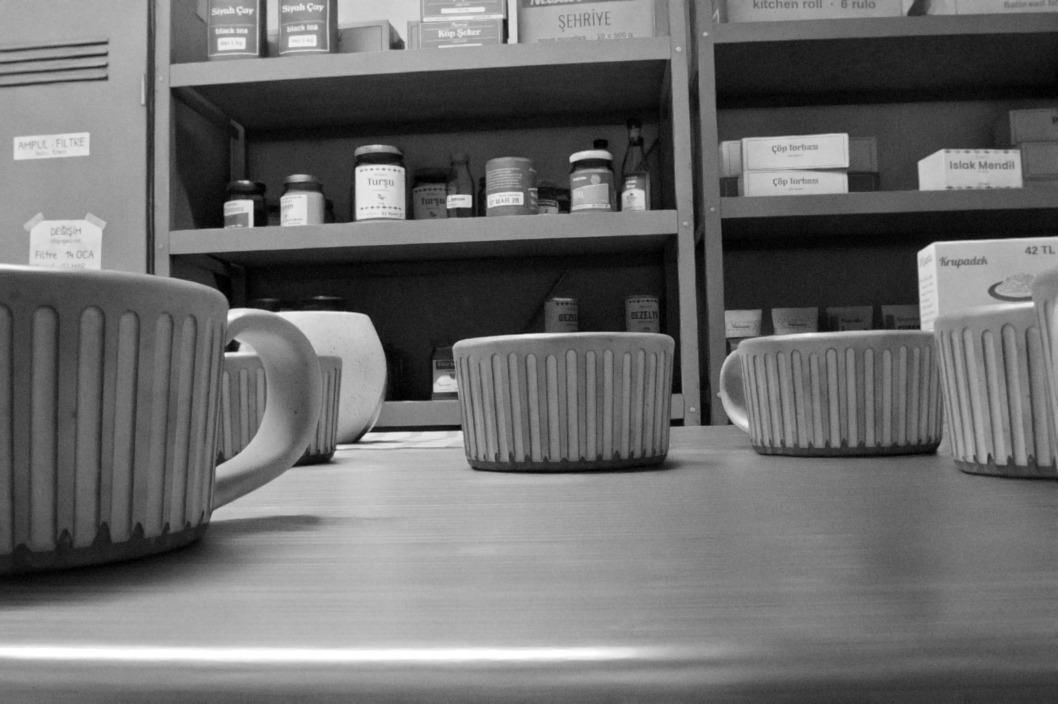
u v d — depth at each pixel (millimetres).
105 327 162
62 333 156
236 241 1854
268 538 197
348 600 133
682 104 1801
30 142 1893
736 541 177
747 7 1904
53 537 157
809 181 1865
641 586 137
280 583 146
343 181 2296
